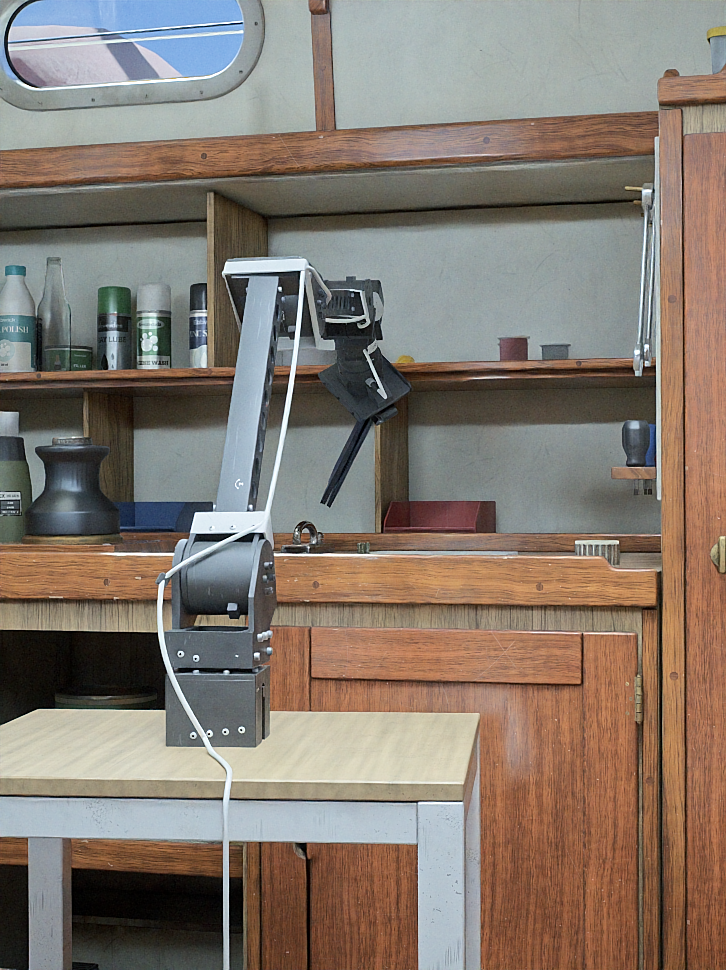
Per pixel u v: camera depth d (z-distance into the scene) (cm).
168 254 291.0
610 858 190.2
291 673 199.8
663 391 190.0
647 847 190.3
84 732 162.8
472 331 277.5
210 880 262.0
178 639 154.8
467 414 277.7
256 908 201.9
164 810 136.9
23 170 257.7
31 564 207.9
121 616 207.1
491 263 276.8
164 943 247.0
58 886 176.5
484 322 277.0
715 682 187.4
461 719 171.1
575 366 242.0
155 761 145.3
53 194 264.4
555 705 192.5
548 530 274.3
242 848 207.1
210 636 154.3
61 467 231.0
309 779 136.0
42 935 176.6
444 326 278.7
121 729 164.8
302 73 247.1
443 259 278.8
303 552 243.6
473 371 247.8
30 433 297.4
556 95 238.5
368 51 244.2
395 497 271.1
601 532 272.1
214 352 260.3
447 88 242.2
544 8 237.1
